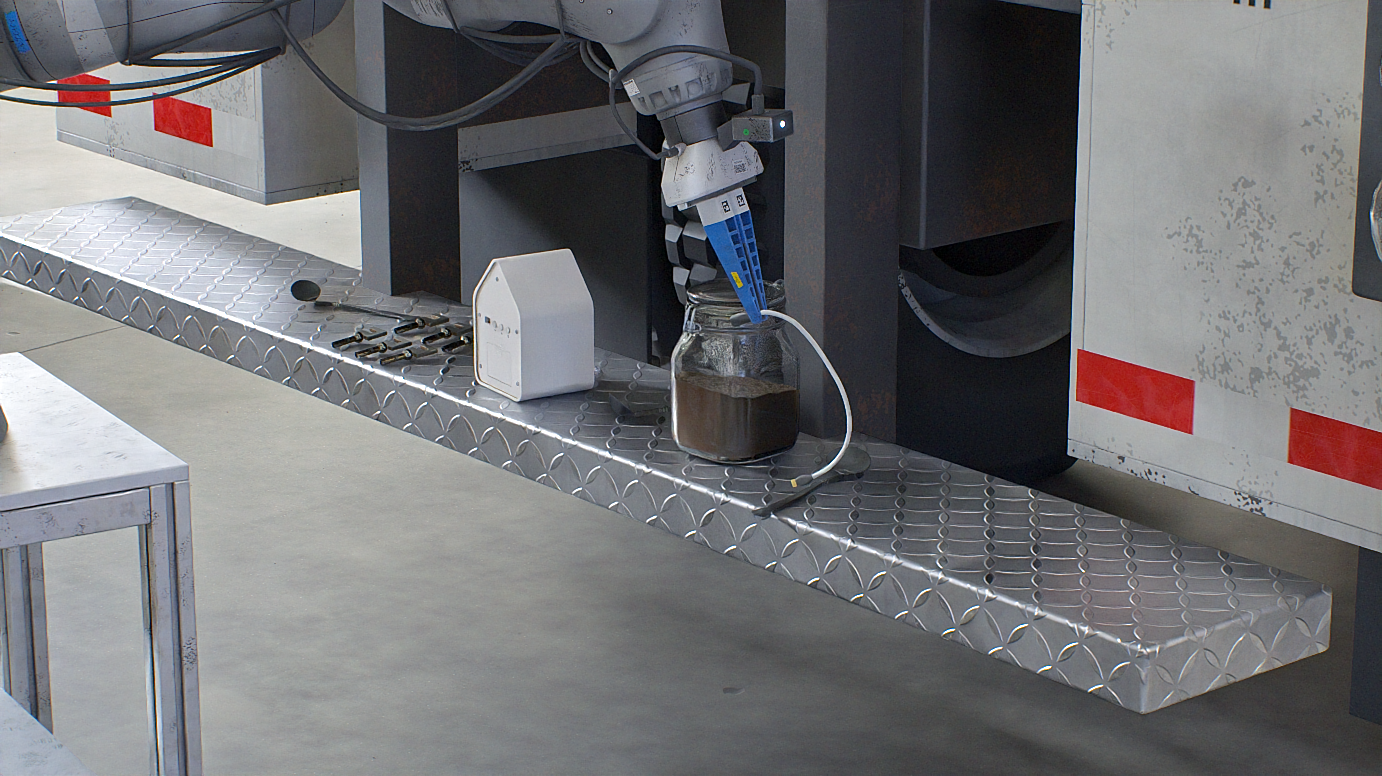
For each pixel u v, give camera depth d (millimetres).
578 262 4420
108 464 3094
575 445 3171
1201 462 2859
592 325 3314
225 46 3129
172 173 4152
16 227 4056
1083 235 2921
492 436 3278
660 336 4842
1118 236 2887
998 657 2754
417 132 3695
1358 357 2701
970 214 3195
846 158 3114
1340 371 2718
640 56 2929
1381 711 3459
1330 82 2671
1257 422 2799
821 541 2907
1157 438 2895
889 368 3214
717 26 2948
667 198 2936
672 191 2931
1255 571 2797
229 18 3105
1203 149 2792
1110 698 2657
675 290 4817
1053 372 4902
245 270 3839
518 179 4493
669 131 2963
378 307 3671
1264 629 2711
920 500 2988
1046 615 2699
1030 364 4876
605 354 3477
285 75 3968
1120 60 2848
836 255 3133
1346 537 2746
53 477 3054
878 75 3118
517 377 3293
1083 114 2894
